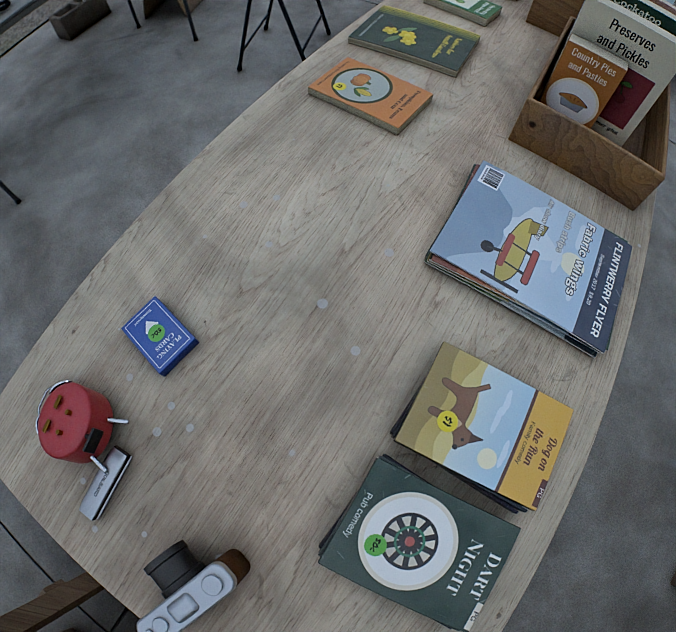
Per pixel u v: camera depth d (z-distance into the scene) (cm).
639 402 122.5
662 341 130.9
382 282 54.8
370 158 63.1
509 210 56.0
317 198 60.0
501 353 51.2
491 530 39.4
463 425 43.7
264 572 41.5
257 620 39.3
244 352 51.2
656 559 101.8
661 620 93.2
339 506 44.4
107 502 43.4
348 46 75.5
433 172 62.1
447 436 43.3
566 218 55.8
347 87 67.4
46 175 160.9
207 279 55.0
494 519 39.8
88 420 41.2
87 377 49.7
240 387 49.5
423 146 64.3
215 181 61.5
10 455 45.3
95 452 42.8
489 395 45.0
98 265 56.0
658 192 158.7
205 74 183.6
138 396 48.9
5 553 101.9
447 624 35.6
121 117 173.3
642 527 106.4
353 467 46.1
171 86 180.9
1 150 170.1
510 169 62.9
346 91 67.0
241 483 45.3
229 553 39.8
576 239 54.4
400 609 39.8
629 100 55.1
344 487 45.2
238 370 50.3
